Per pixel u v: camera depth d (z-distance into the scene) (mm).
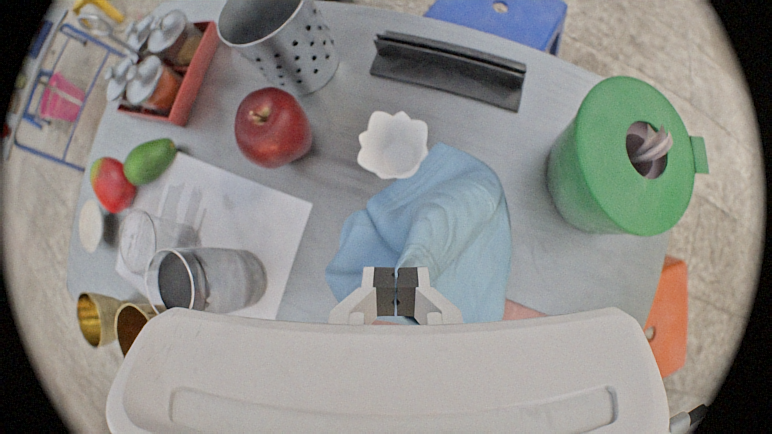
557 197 316
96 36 1307
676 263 487
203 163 415
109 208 390
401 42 357
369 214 363
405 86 381
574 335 107
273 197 391
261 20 353
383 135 356
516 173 349
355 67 394
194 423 80
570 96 347
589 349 100
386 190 368
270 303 377
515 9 597
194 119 429
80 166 1107
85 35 852
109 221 444
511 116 357
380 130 347
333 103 393
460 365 102
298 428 85
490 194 284
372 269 164
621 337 101
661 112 216
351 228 365
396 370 102
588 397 85
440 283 301
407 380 99
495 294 318
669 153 210
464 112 366
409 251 175
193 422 81
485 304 318
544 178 343
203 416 83
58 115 1096
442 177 359
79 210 467
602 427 71
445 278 304
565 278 327
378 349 110
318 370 102
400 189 366
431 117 372
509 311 331
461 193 252
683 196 207
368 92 387
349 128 386
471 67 345
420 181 364
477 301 318
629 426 67
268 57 307
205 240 401
